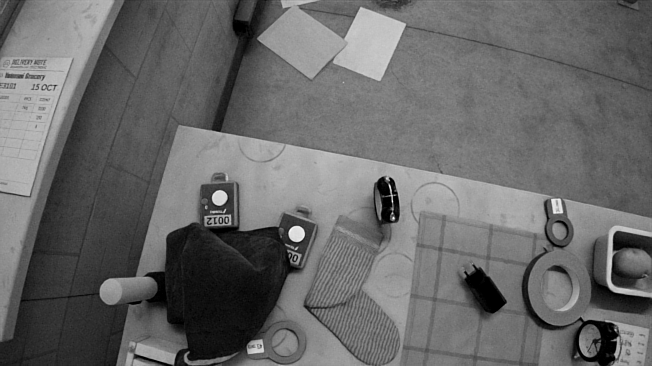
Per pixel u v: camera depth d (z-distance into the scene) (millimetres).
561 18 1680
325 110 1547
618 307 543
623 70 1616
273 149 604
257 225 575
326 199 585
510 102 1563
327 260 549
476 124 1537
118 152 830
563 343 531
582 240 570
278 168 597
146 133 944
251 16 1378
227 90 1503
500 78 1590
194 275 477
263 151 604
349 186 590
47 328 653
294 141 1515
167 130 1061
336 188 590
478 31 1648
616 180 1482
